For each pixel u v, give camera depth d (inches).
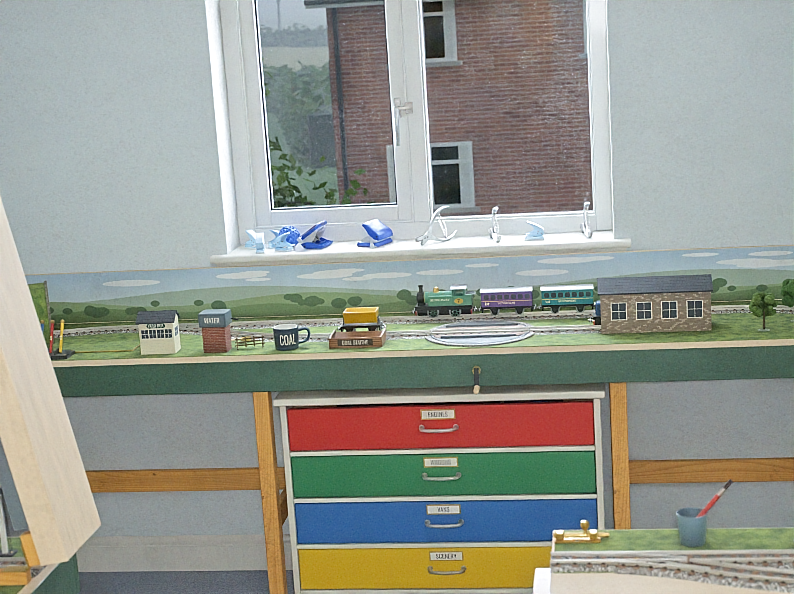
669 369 151.34
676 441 173.87
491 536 159.08
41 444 94.60
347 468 159.60
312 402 157.85
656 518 176.22
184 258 177.09
